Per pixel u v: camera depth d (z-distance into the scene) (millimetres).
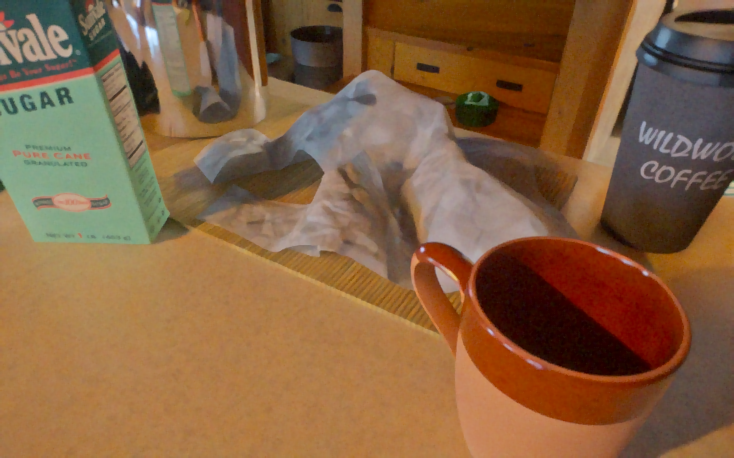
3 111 325
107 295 350
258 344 317
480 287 231
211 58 484
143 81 494
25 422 274
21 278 362
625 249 402
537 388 184
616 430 192
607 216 413
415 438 269
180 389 291
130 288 355
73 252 385
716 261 392
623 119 2784
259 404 284
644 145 359
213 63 487
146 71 486
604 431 191
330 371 302
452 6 2409
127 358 308
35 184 357
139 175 368
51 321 330
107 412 279
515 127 2150
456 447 266
